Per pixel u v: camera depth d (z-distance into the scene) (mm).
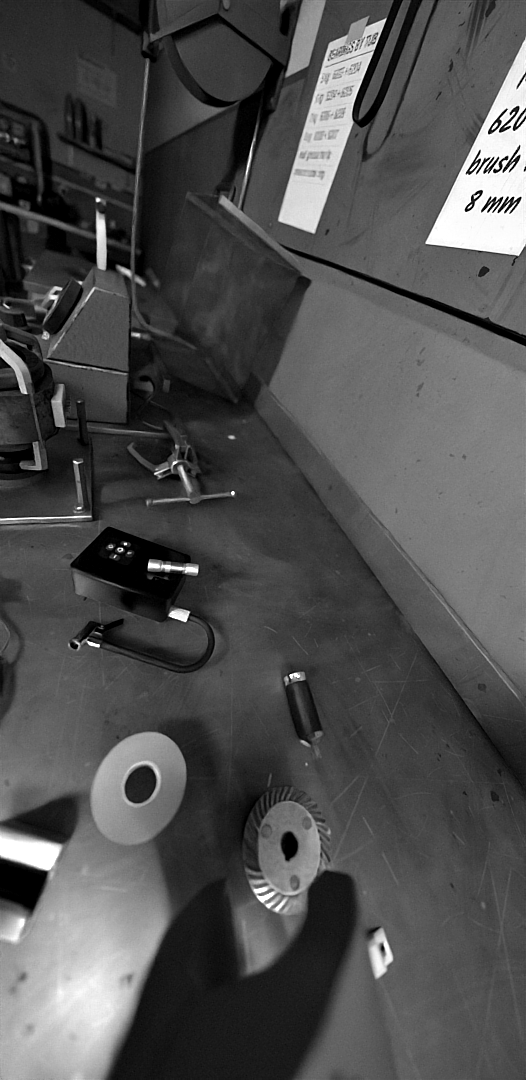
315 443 671
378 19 432
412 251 421
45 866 164
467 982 203
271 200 767
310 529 534
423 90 384
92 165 2542
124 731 247
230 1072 73
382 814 266
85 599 314
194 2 556
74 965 159
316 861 219
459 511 405
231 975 132
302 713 285
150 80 2208
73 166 2505
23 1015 141
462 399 392
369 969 111
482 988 203
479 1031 187
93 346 437
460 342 389
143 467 500
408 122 407
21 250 2769
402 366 467
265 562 441
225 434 678
